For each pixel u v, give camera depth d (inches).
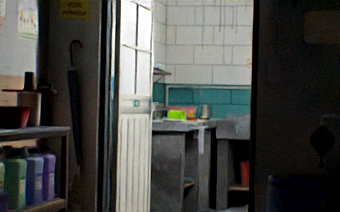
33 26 179.76
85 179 187.12
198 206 265.31
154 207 238.69
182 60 308.46
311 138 160.29
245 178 284.06
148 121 224.82
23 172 138.13
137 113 212.05
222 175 281.19
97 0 186.45
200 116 291.72
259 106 177.09
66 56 188.33
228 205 286.16
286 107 175.62
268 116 176.59
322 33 173.64
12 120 137.55
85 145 187.13
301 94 174.82
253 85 178.61
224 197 281.00
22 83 174.95
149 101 225.38
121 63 193.38
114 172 192.27
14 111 137.34
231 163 290.77
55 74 189.01
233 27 303.56
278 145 176.04
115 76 192.23
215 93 305.23
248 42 302.16
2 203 74.22
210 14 305.72
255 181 177.28
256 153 177.24
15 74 171.16
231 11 303.74
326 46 173.51
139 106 212.12
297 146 175.02
